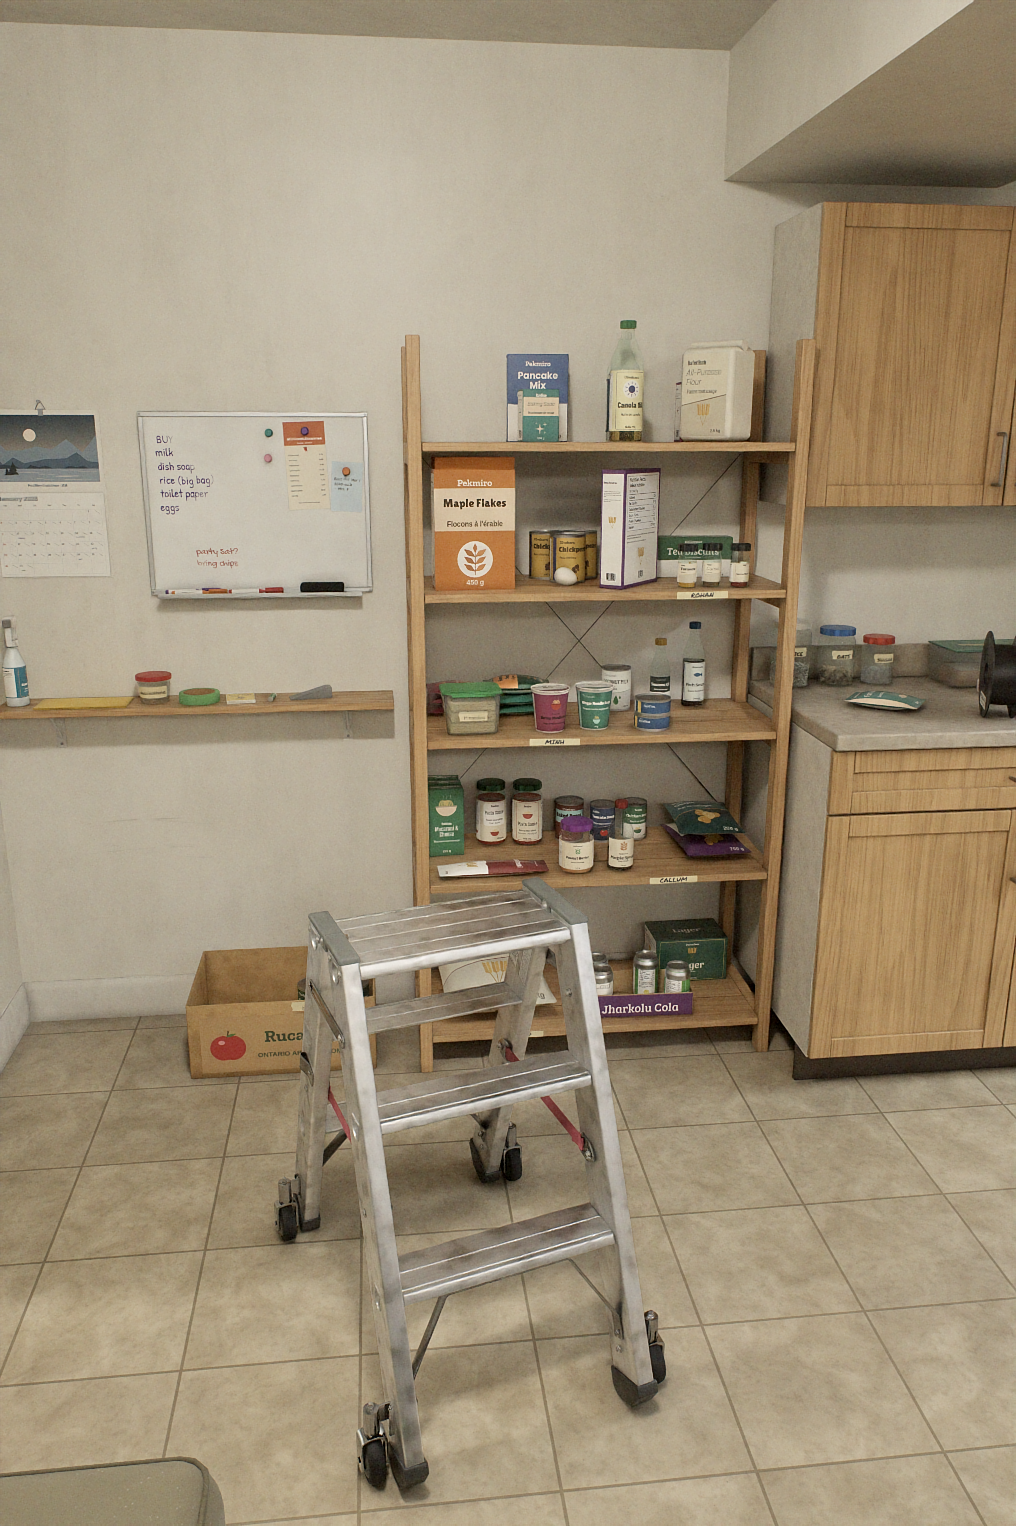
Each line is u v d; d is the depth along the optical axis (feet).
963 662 10.230
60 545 9.276
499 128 8.855
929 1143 8.545
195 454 9.197
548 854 9.764
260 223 8.838
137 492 9.254
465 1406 6.224
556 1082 6.129
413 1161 8.327
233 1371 6.456
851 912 8.760
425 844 8.959
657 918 10.790
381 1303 5.702
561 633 9.962
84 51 8.402
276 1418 6.147
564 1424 6.111
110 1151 8.440
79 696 9.629
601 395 9.471
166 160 8.650
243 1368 6.476
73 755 9.754
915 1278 7.174
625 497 8.577
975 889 8.831
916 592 10.235
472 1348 6.620
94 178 8.627
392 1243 5.692
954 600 10.296
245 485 9.304
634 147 9.001
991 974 9.031
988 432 8.832
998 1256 7.368
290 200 8.820
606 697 9.014
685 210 9.167
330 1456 5.918
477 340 9.246
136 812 9.948
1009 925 8.928
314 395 9.214
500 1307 6.932
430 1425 6.104
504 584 8.762
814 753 8.733
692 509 9.724
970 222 8.384
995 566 10.256
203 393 9.114
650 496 8.934
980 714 8.922
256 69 8.560
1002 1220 7.706
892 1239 7.523
